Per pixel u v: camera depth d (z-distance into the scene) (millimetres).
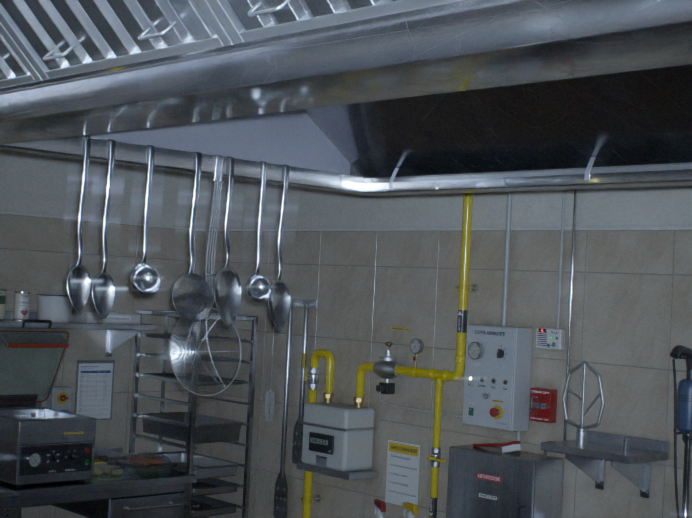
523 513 4796
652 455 4476
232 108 1737
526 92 2538
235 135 2887
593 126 2527
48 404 6120
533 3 1190
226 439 6209
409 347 5590
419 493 5493
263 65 1507
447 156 2899
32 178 6068
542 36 1191
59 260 6173
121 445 6449
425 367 5509
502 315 5142
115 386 6418
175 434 6205
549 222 5046
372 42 1362
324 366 6014
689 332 4526
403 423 5595
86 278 2548
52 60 1847
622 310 4749
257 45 1513
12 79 1963
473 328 5153
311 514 6024
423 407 5504
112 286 2591
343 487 5864
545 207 5066
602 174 2573
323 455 5683
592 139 2567
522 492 4806
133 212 6490
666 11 1087
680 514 4512
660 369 4612
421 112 2791
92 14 1690
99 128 2047
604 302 4813
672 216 4616
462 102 2679
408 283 5618
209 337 6293
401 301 5645
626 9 1116
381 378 5714
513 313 5150
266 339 6360
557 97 2502
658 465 4592
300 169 2958
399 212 5698
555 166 2718
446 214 5477
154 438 6308
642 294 4686
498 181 2784
